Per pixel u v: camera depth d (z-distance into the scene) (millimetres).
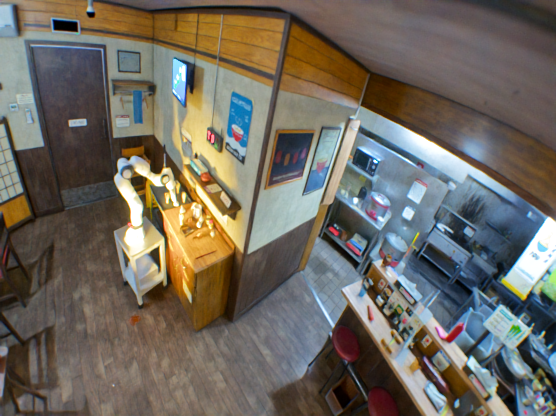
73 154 2758
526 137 1044
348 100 2068
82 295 2107
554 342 2609
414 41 744
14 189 2219
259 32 1314
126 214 3253
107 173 3249
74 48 2251
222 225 2161
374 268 2026
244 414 1767
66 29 2046
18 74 1893
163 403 1659
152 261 2354
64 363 1595
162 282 2559
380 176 3553
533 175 1023
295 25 1179
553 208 924
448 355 1378
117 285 2340
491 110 1067
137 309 2219
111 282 2341
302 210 2422
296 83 1416
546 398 1311
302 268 3322
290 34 1185
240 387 1932
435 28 551
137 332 2034
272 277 2672
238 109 1620
